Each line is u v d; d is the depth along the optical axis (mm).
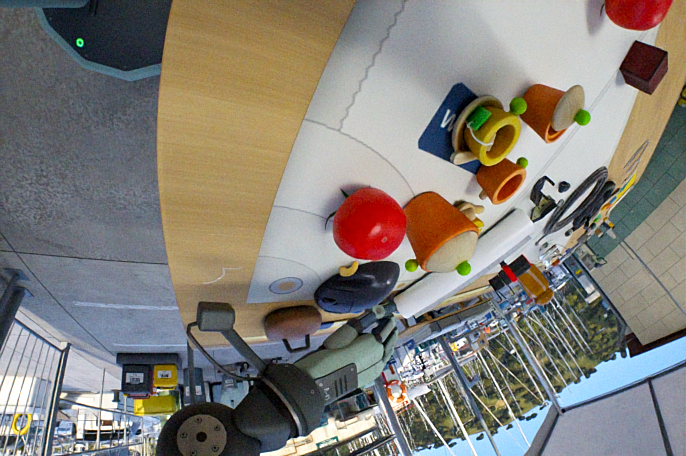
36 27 286
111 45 332
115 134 648
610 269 2094
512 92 184
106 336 1576
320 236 249
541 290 855
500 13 122
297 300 344
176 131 122
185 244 191
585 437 1373
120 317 1443
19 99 369
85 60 320
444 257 210
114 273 1111
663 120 451
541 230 599
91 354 1746
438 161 224
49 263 835
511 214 378
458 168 243
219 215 183
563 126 161
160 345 2024
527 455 1611
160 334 1845
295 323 333
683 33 163
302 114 147
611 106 258
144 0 303
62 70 406
